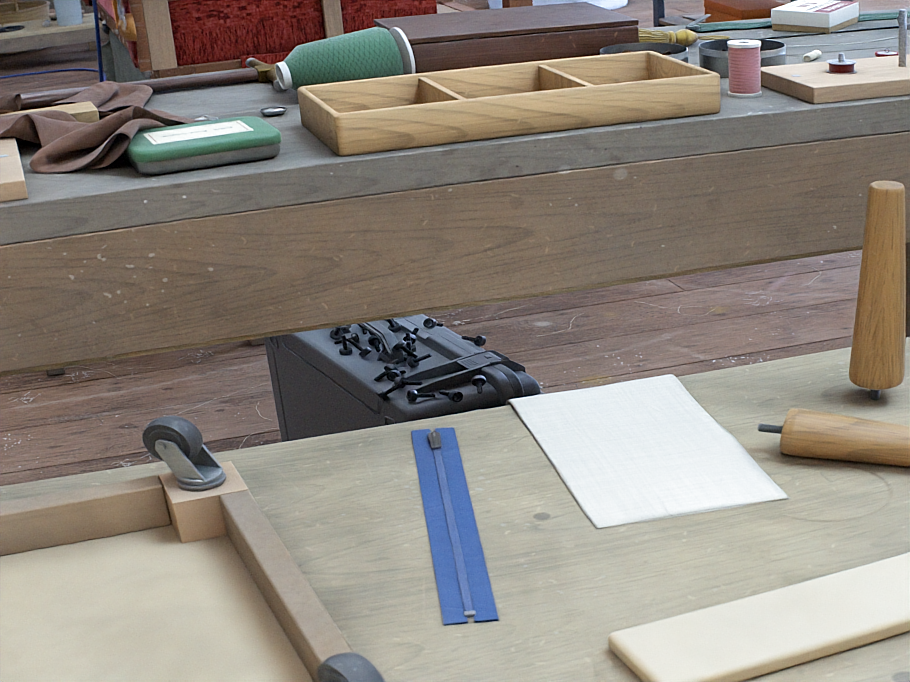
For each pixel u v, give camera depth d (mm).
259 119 1143
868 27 1546
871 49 1422
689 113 1164
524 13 1422
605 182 1160
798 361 1255
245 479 1100
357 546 995
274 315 1131
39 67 6081
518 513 1027
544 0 6533
